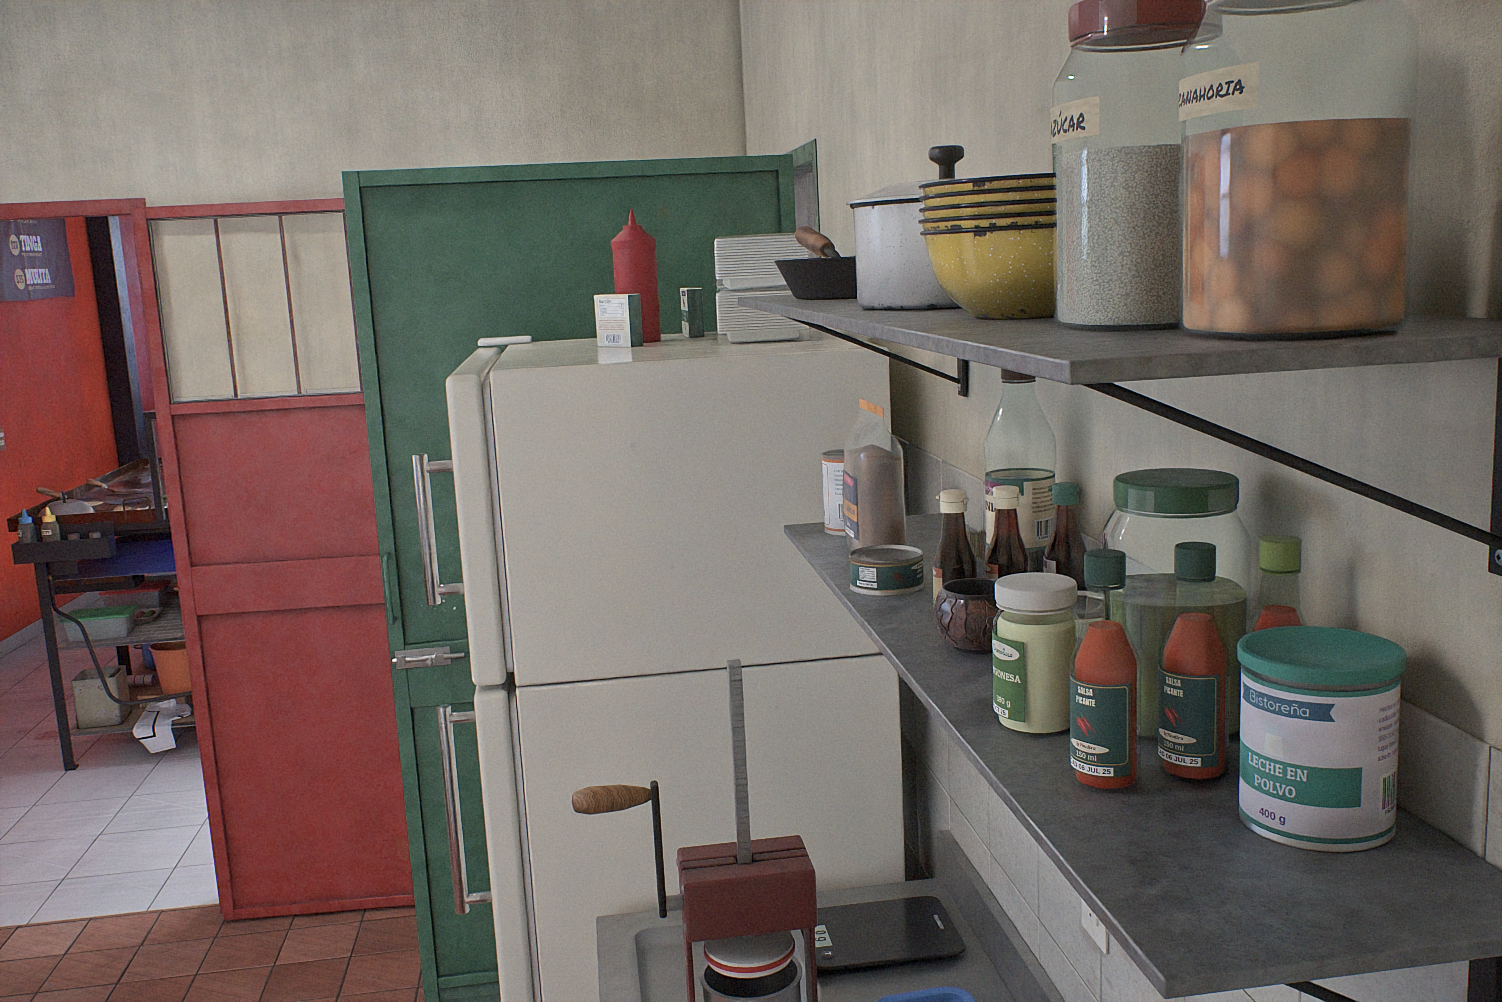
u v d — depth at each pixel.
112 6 3.550
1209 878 0.813
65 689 6.314
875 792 2.132
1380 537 0.915
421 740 2.909
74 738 5.622
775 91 3.266
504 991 2.100
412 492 2.817
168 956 3.764
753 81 3.611
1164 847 0.857
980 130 1.712
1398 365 0.881
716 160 2.792
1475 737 0.830
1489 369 0.794
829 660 2.087
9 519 5.041
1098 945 1.481
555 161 3.777
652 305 2.409
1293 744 0.836
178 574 3.817
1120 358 0.644
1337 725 0.823
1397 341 0.663
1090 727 0.936
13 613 7.068
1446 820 0.860
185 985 3.604
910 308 1.220
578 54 3.738
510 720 2.039
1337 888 0.793
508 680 2.087
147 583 5.789
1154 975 0.716
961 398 1.882
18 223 7.361
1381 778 0.835
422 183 2.707
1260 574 1.081
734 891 1.356
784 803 2.113
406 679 2.869
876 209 1.223
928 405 2.061
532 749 2.040
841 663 2.088
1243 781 0.881
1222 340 0.714
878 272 1.234
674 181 2.797
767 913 1.365
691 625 2.043
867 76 2.303
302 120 3.664
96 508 5.346
